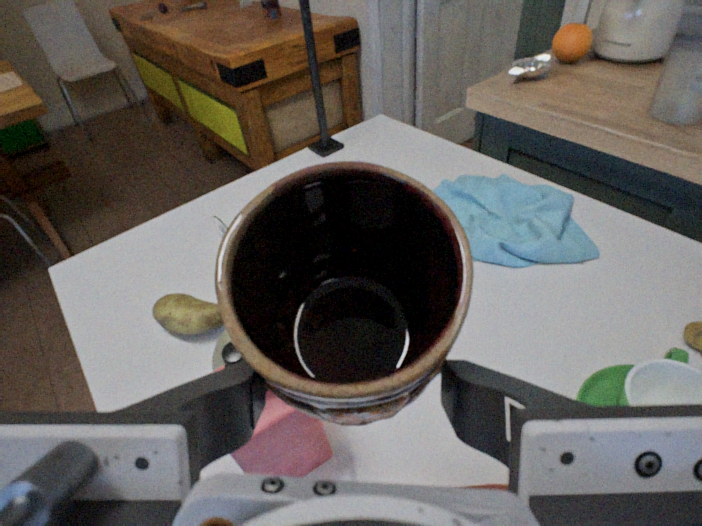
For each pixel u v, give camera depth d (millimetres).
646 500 74
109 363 524
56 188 2543
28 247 2108
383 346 204
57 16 2839
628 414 81
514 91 771
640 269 555
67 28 2896
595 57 862
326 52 1762
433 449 409
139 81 3471
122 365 520
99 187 2498
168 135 2959
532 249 561
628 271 554
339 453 415
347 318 211
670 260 561
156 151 2786
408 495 60
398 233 174
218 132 2081
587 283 546
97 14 3076
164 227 734
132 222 2182
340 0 1832
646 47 780
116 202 2349
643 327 488
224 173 2471
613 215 642
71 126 3282
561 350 476
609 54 818
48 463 67
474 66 2166
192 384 126
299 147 1956
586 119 665
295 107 1860
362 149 874
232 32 1844
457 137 2388
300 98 1854
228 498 57
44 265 1984
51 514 63
